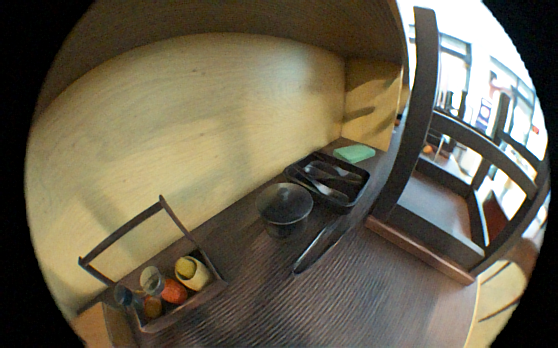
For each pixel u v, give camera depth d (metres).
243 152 0.325
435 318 0.091
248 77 0.251
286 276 0.218
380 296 0.166
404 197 0.295
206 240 0.272
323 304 0.174
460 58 0.852
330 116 0.539
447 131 0.115
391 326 0.118
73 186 0.063
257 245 0.267
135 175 0.165
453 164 0.470
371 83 0.451
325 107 0.490
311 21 0.153
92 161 0.093
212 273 0.207
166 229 0.239
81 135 0.064
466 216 0.204
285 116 0.373
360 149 0.521
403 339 0.090
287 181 0.391
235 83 0.239
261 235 0.286
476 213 0.166
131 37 0.052
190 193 0.262
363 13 0.097
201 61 0.173
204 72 0.187
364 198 0.351
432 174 0.335
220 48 0.181
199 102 0.208
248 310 0.169
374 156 0.520
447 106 0.523
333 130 0.602
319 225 0.299
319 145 0.562
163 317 0.108
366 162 0.486
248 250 0.258
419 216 0.192
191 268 0.164
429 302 0.122
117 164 0.134
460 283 0.113
